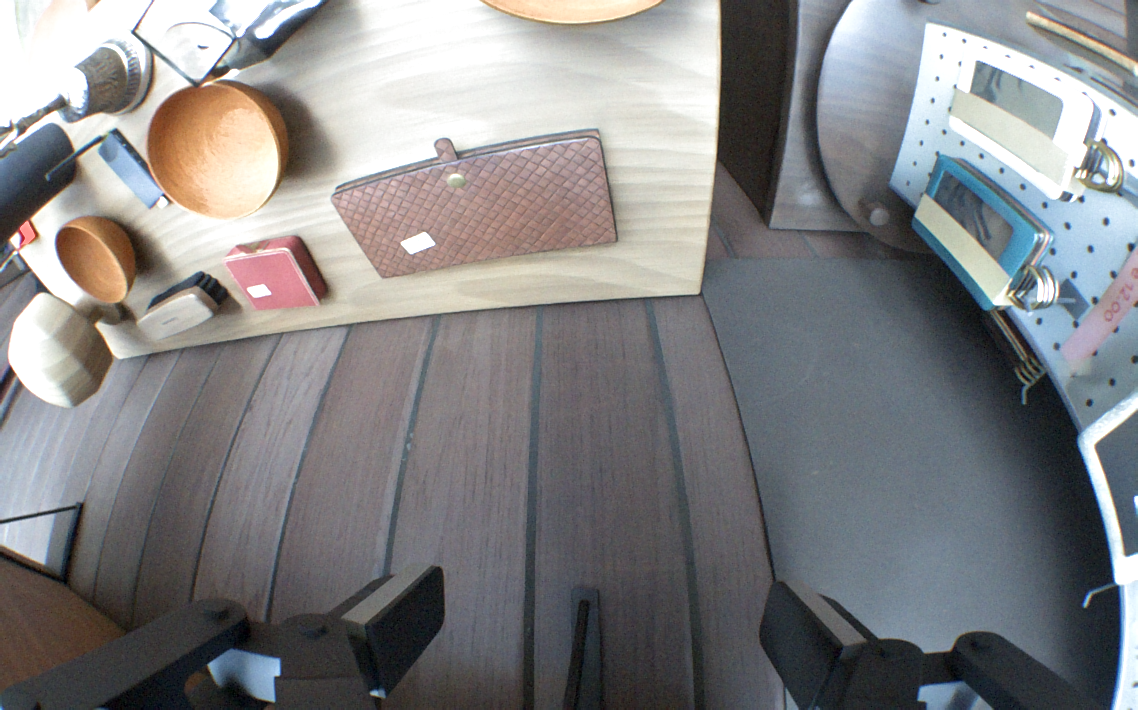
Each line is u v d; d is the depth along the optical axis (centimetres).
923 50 19.2
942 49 17.0
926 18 16.2
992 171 18.6
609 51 20.0
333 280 36.0
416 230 29.4
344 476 30.3
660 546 25.0
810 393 30.3
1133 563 5.3
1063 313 15.2
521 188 26.7
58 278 29.4
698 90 22.0
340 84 20.5
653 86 22.0
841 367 31.5
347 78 20.2
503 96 22.7
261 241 30.3
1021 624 14.1
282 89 19.8
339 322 41.1
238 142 22.0
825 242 43.2
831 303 36.2
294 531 27.3
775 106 35.4
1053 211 14.0
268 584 24.4
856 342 32.9
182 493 29.9
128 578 23.3
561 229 29.8
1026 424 24.4
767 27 29.6
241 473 31.1
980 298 19.1
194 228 28.7
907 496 23.6
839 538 22.8
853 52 21.7
